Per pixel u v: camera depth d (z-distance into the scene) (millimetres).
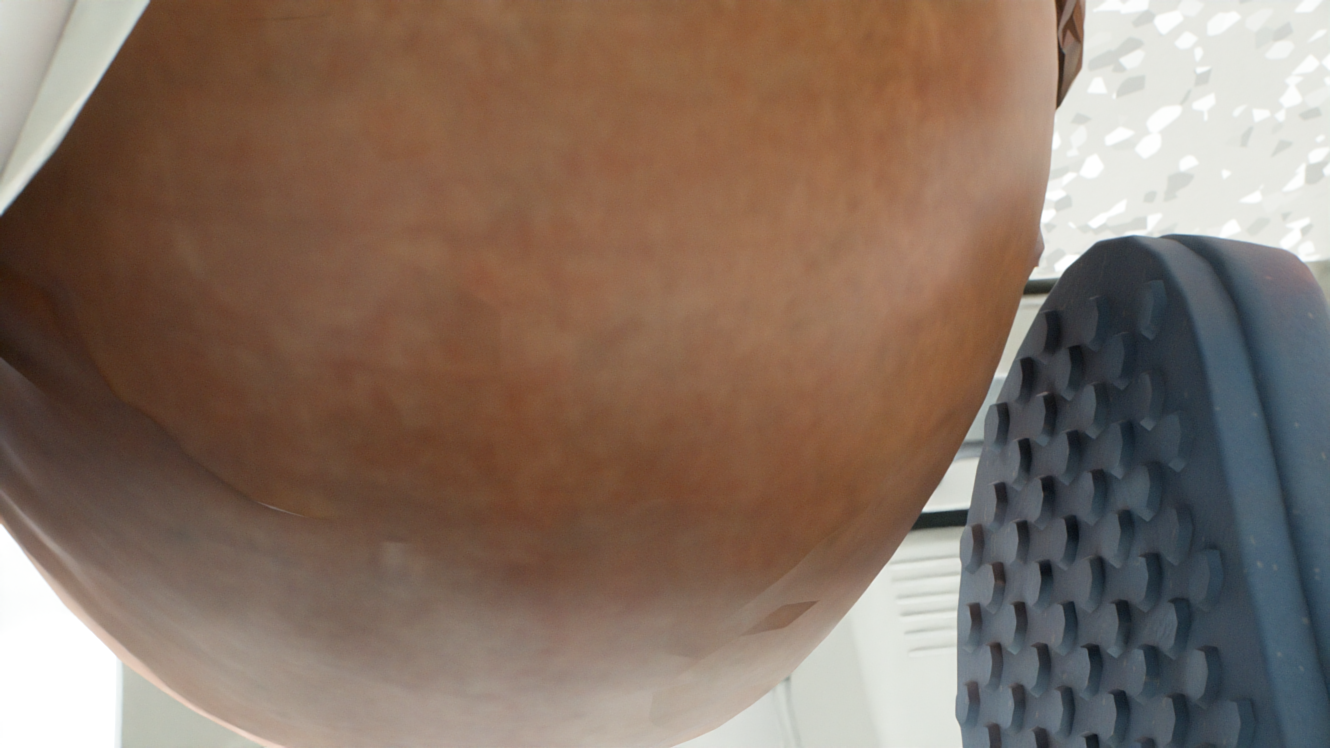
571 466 127
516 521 128
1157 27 231
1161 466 150
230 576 133
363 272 121
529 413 125
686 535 132
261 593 133
